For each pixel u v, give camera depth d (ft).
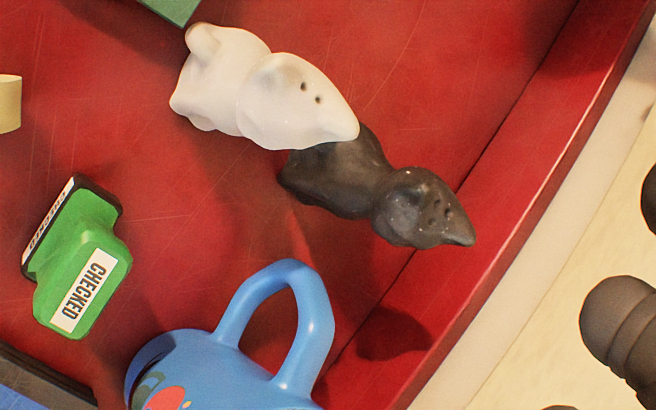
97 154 0.822
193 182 0.910
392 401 1.002
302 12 0.909
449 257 1.096
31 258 0.748
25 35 0.717
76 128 0.795
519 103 1.178
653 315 0.320
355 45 0.973
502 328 0.983
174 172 0.890
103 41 0.776
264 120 0.582
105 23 0.769
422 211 0.691
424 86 1.067
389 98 1.038
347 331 1.155
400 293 1.135
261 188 0.971
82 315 0.641
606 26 1.099
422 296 1.091
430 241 0.716
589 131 1.046
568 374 0.771
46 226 0.760
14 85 0.622
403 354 1.044
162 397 0.758
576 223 0.985
